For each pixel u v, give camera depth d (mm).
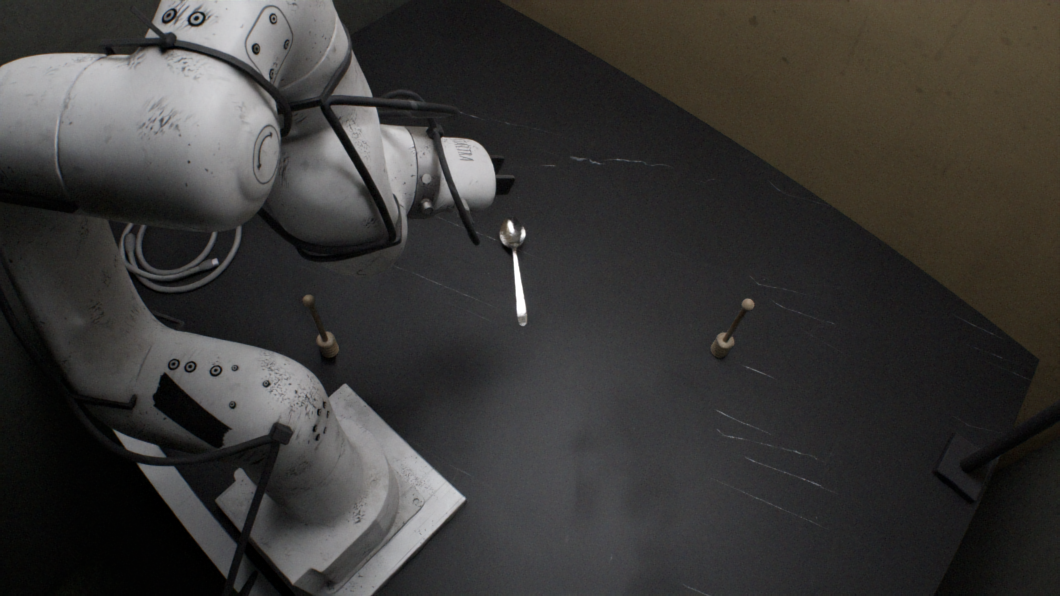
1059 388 833
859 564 643
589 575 632
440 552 636
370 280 788
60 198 274
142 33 782
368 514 564
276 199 402
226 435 395
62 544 1243
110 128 254
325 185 392
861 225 931
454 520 653
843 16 743
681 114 957
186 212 271
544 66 995
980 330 796
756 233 853
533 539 647
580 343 760
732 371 751
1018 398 748
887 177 847
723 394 736
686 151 919
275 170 303
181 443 404
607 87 978
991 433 723
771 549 650
